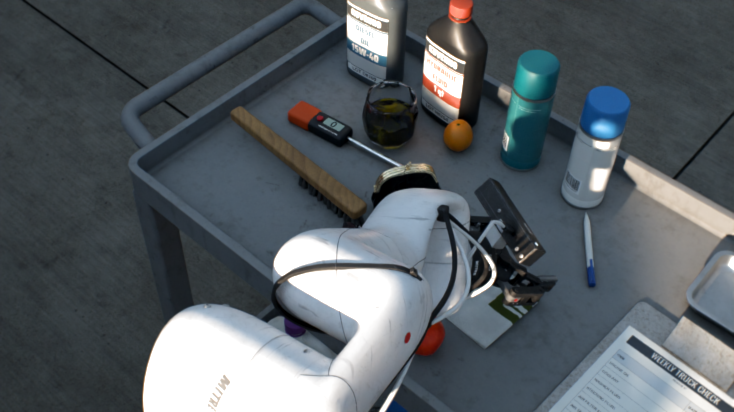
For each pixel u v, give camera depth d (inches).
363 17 58.69
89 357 83.58
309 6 65.46
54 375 82.19
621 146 104.91
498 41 117.27
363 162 57.61
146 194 54.68
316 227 53.84
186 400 28.63
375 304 29.05
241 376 27.49
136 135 56.37
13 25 115.98
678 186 54.97
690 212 55.22
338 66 63.88
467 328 49.28
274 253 52.41
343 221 54.23
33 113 105.17
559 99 110.06
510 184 56.76
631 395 46.78
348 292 29.62
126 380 82.10
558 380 47.40
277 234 53.38
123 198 96.84
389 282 29.46
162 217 57.47
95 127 103.97
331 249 30.54
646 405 46.42
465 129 57.27
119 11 118.72
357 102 61.41
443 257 39.66
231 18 118.55
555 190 56.55
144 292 88.70
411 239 35.76
